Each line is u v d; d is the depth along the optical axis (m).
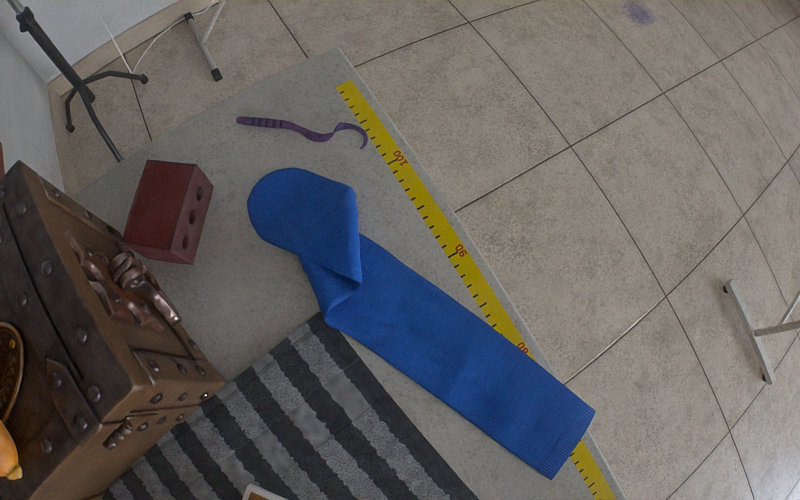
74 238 0.240
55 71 1.182
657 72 1.478
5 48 0.888
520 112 1.360
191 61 1.338
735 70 1.558
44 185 0.244
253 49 1.361
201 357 0.334
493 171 1.297
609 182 1.321
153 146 0.396
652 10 1.588
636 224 1.291
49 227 0.215
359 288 0.361
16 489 0.165
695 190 1.348
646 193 1.323
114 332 0.214
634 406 1.142
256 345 0.357
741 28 1.671
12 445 0.165
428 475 0.335
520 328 0.375
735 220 1.335
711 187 1.359
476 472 0.341
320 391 0.347
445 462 0.338
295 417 0.340
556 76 1.414
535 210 1.275
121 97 1.290
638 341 1.194
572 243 1.257
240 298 0.366
